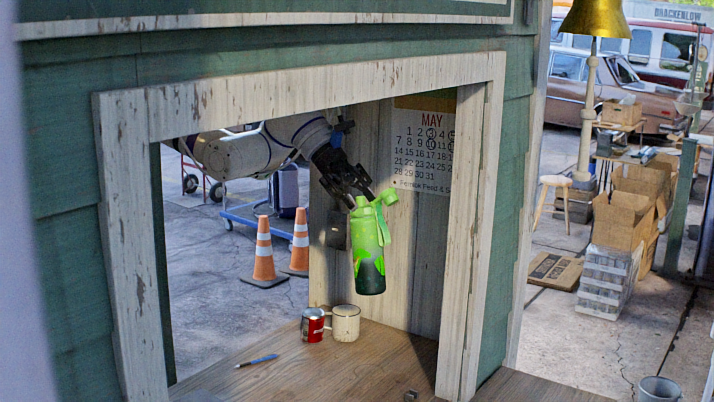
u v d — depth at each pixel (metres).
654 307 4.411
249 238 5.482
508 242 1.725
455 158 1.520
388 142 1.931
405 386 1.745
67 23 0.566
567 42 12.786
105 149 0.658
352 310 2.018
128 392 0.741
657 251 5.483
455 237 1.567
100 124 0.649
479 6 1.246
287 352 1.896
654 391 3.182
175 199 6.426
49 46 0.589
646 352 3.805
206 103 0.762
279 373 1.784
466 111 1.477
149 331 0.754
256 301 4.352
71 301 0.669
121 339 0.720
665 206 4.934
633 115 7.946
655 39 11.843
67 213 0.654
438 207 1.888
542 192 6.024
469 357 1.621
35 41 0.576
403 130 1.891
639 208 4.646
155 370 0.772
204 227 5.699
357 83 1.005
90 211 0.677
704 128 12.110
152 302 0.750
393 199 1.512
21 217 0.135
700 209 6.757
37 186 0.610
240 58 0.818
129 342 0.731
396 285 2.032
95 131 0.656
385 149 1.942
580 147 1.521
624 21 1.390
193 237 5.453
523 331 4.062
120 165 0.678
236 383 1.725
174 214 6.007
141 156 0.699
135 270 0.721
